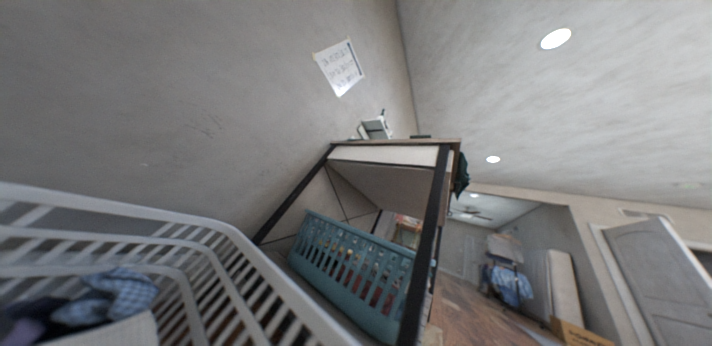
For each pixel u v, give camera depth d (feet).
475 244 20.031
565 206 9.124
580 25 3.776
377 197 3.694
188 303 0.958
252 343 1.229
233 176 1.668
